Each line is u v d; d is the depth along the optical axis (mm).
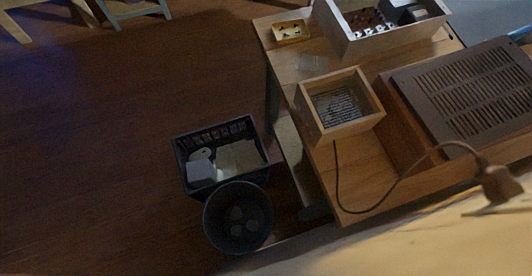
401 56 691
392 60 685
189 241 1201
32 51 1597
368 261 263
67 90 1496
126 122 1427
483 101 477
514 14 755
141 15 1731
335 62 678
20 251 1169
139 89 1510
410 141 484
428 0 692
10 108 1444
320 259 373
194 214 1248
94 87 1508
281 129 1213
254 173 1035
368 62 681
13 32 1552
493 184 279
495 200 279
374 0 766
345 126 502
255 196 1131
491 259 160
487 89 488
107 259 1165
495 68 507
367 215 530
